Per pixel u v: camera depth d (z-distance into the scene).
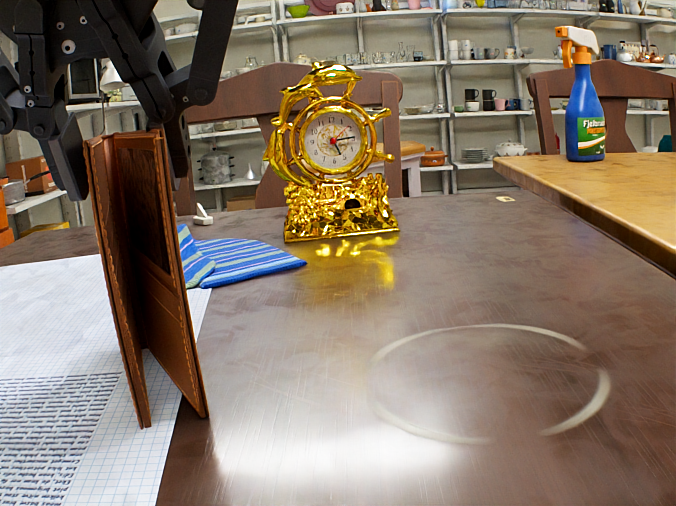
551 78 1.193
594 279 0.369
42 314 0.391
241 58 4.324
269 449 0.217
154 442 0.224
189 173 1.003
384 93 0.968
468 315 0.333
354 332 0.325
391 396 0.251
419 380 0.263
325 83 0.515
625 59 3.912
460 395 0.245
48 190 2.366
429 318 0.335
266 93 0.982
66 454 0.213
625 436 0.195
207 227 0.642
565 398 0.230
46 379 0.284
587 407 0.220
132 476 0.200
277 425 0.235
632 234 0.464
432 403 0.241
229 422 0.239
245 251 0.507
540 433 0.208
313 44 4.287
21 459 0.207
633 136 4.407
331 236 0.540
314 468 0.203
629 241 0.471
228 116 0.987
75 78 2.791
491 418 0.224
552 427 0.211
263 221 0.646
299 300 0.384
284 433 0.228
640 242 0.448
